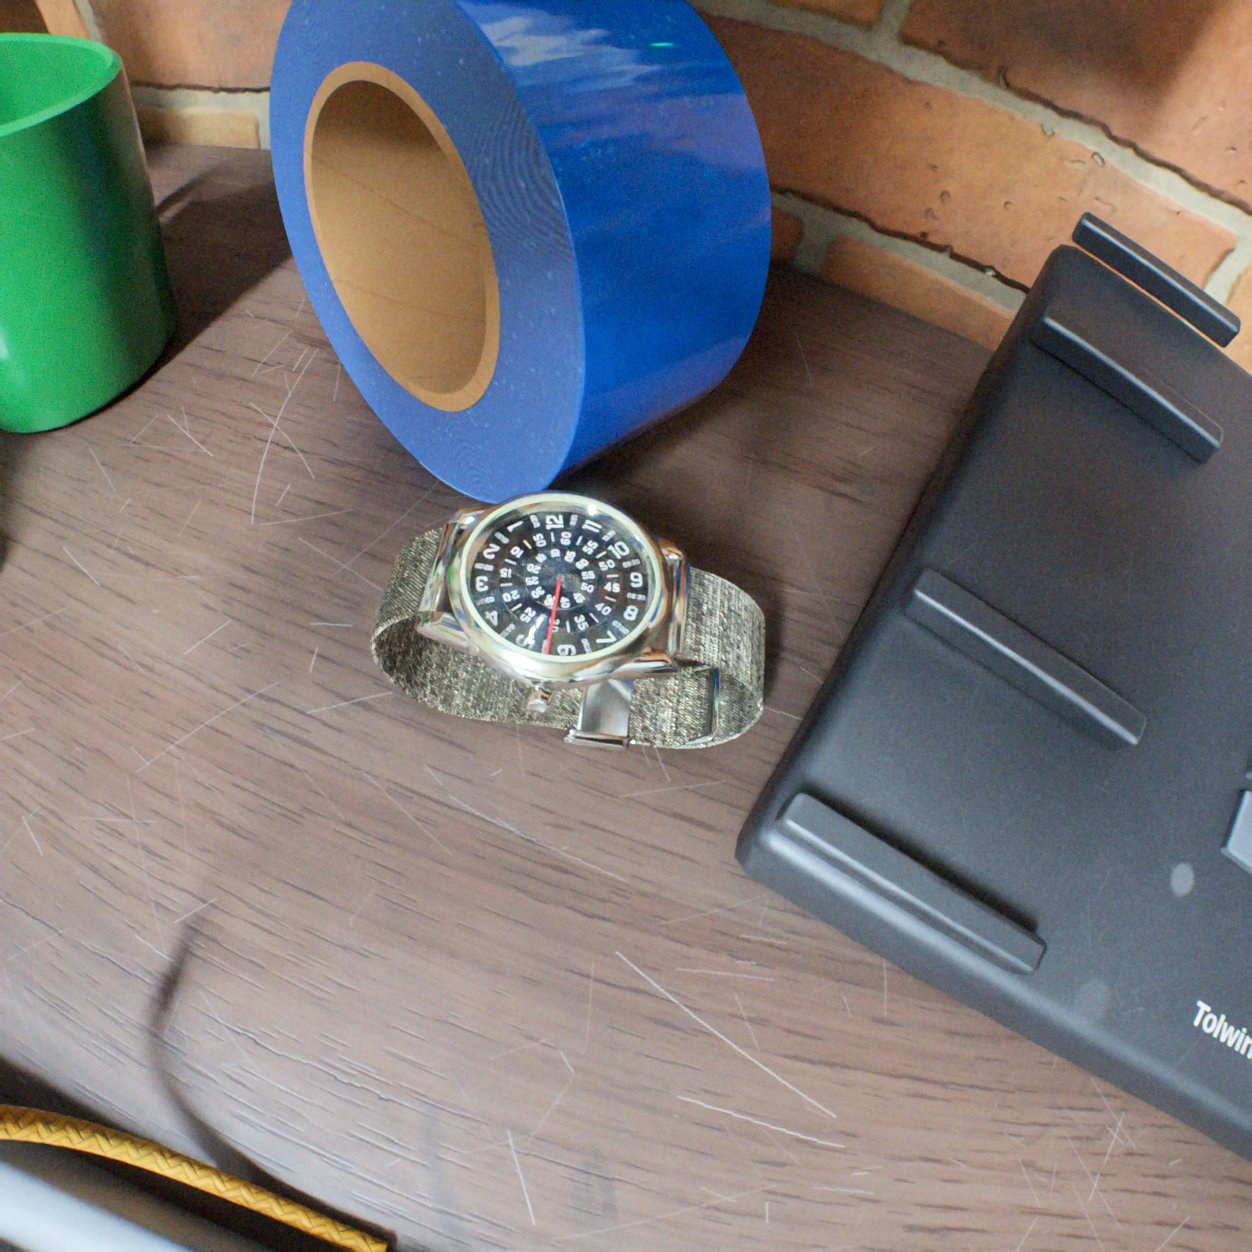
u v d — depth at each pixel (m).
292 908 0.147
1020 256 0.250
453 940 0.150
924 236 0.260
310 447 0.206
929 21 0.190
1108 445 0.175
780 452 0.229
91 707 0.159
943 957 0.143
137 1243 0.093
